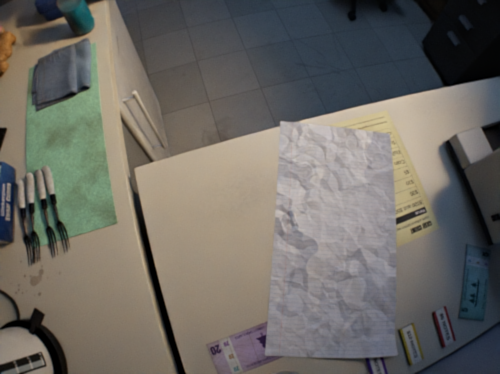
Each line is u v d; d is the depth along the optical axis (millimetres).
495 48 1327
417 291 526
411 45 1844
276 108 1658
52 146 596
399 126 628
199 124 1620
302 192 579
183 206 568
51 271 523
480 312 508
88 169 582
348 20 1886
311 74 1733
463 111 649
